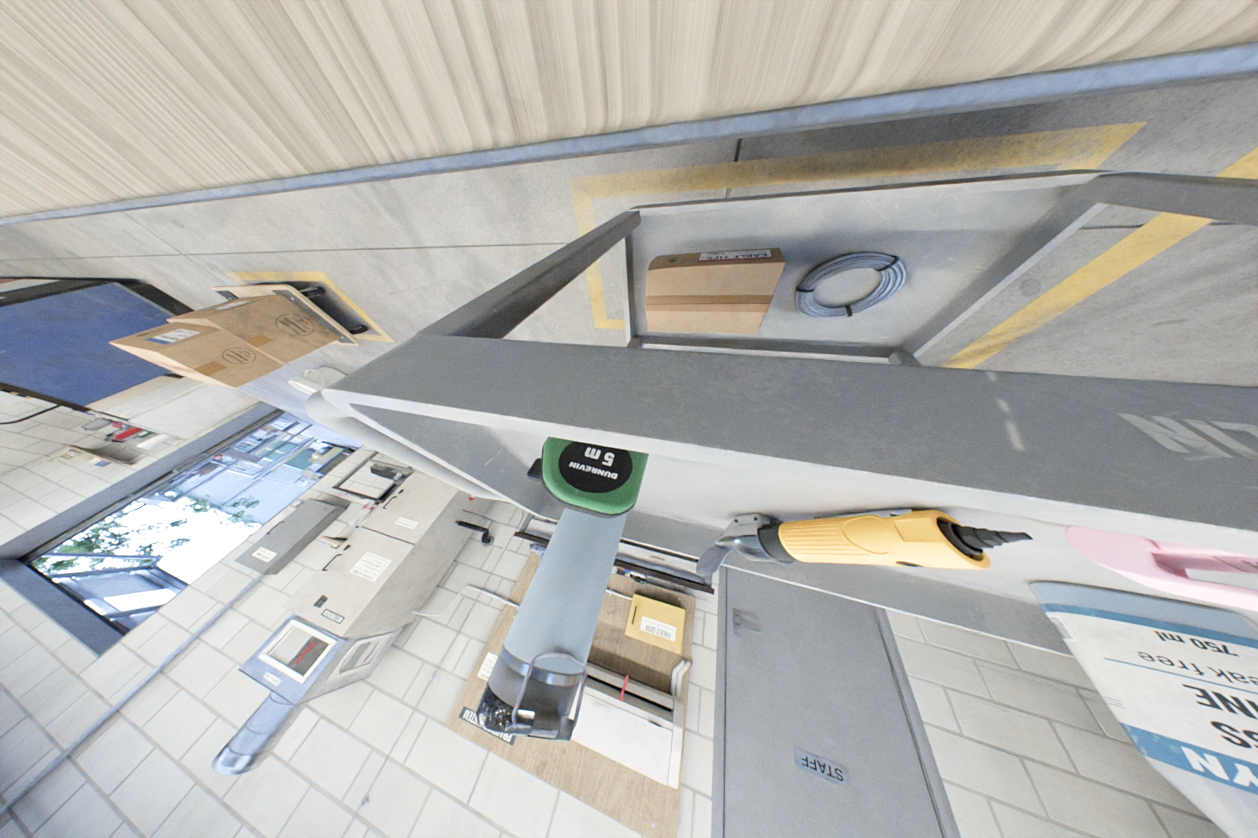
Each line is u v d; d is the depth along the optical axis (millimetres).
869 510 211
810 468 79
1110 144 430
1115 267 546
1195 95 380
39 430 3413
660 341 819
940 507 179
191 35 57
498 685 220
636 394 108
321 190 844
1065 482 67
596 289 899
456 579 2009
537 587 271
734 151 542
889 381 100
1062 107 413
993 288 487
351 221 914
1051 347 702
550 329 1120
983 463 73
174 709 1612
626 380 116
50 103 79
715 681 1515
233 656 1776
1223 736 167
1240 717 169
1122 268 545
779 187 571
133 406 3237
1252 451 68
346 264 1096
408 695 1575
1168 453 70
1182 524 59
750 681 1513
